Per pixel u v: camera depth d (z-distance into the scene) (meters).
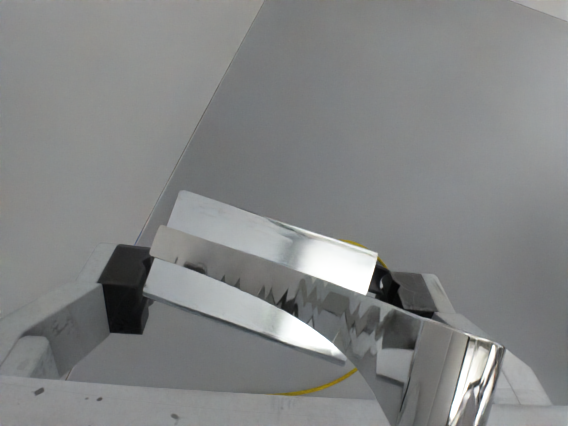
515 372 0.084
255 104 0.423
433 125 0.464
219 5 0.341
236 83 0.435
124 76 0.211
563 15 0.704
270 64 0.465
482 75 0.546
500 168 0.447
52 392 0.057
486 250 0.378
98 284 0.088
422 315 0.099
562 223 0.420
